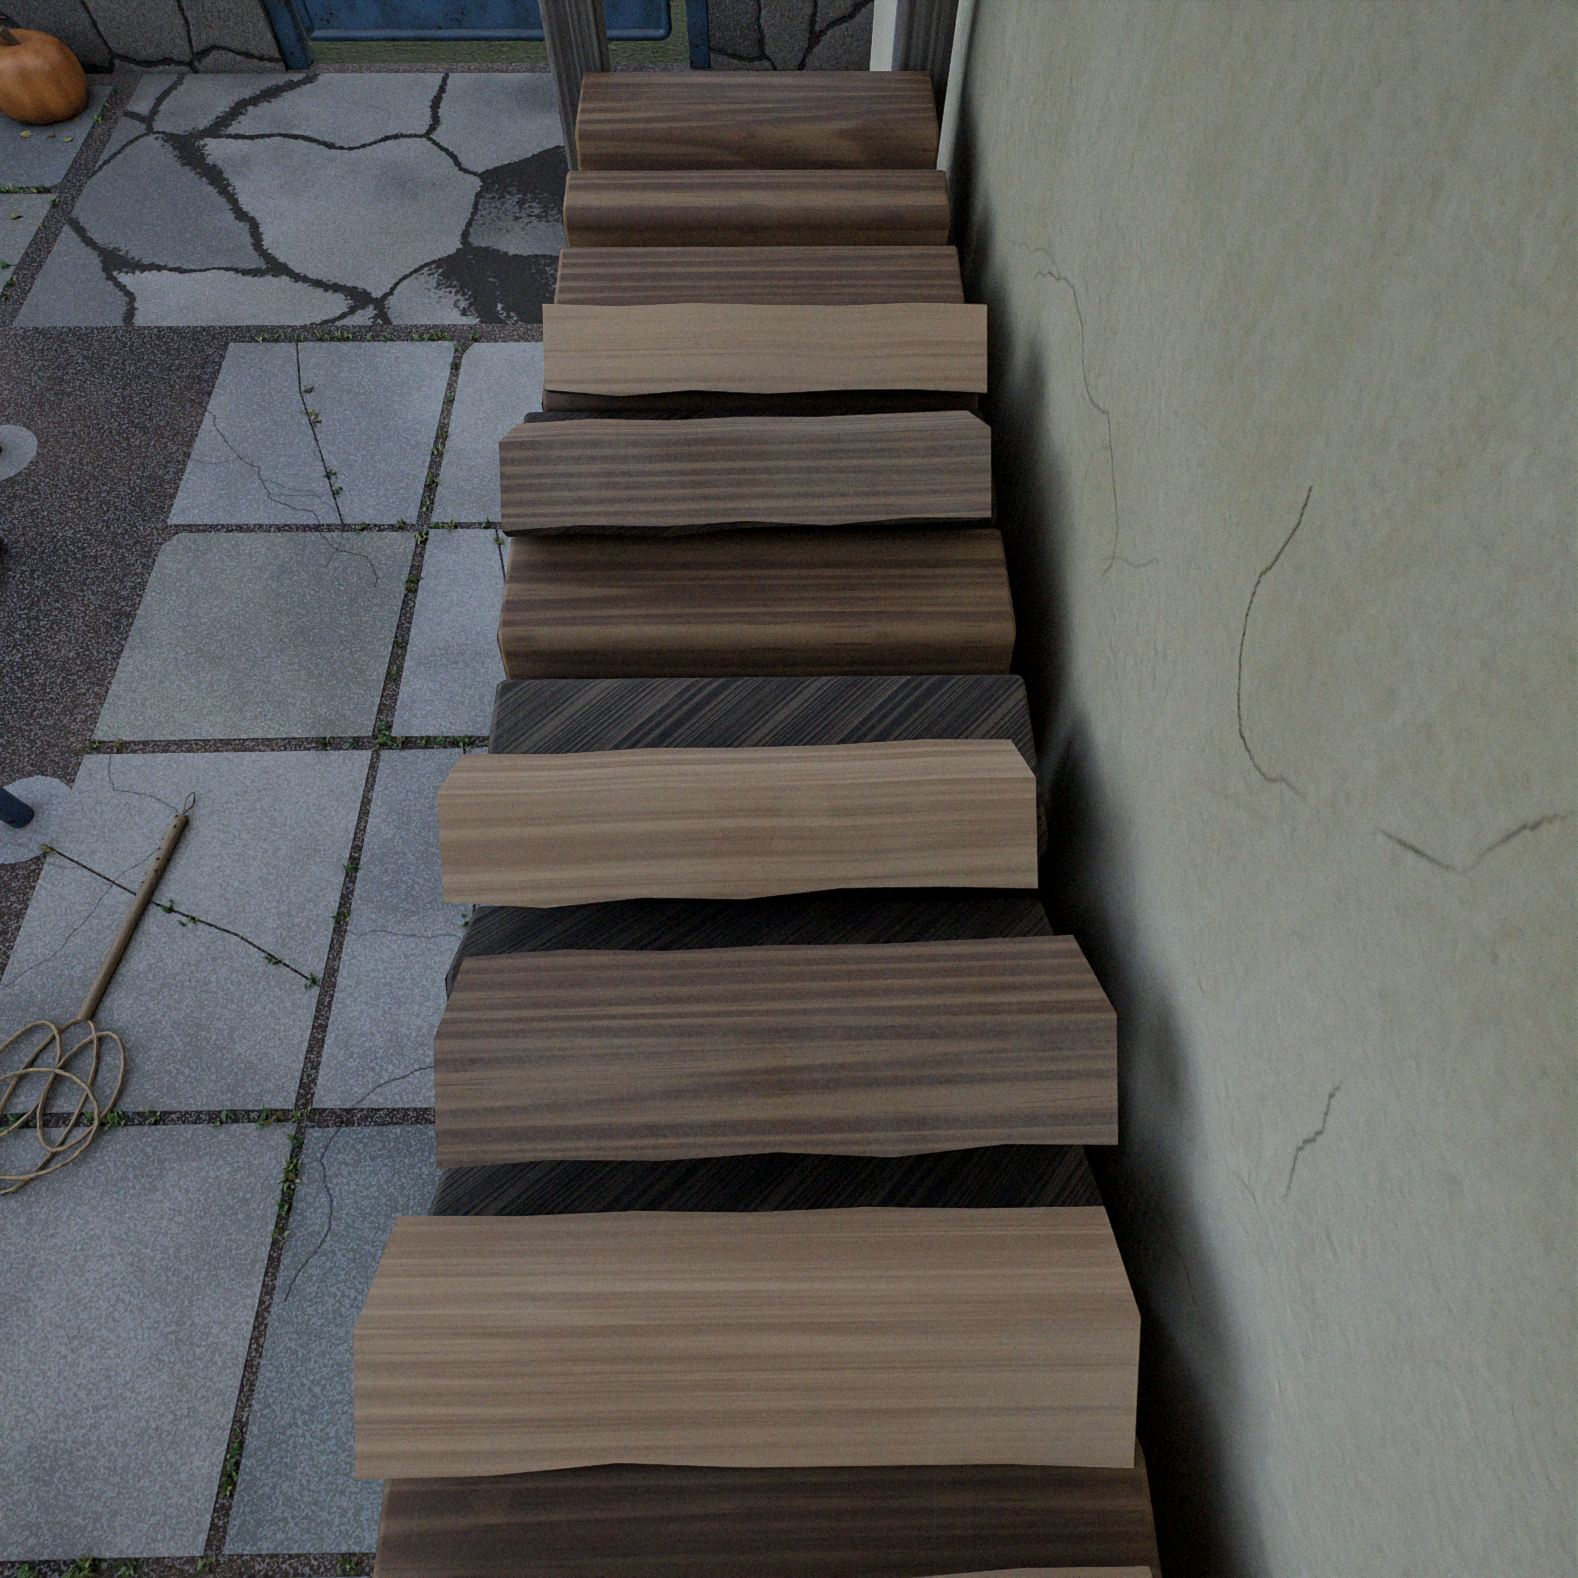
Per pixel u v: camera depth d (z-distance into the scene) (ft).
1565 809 0.799
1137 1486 1.353
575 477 2.004
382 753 5.726
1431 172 0.951
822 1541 1.324
